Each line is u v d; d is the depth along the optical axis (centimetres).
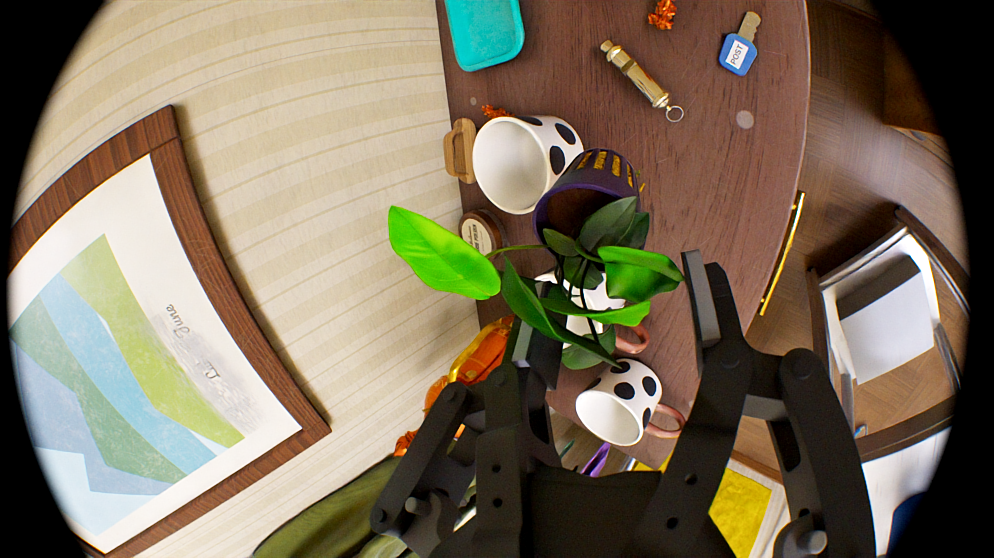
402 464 9.0
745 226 19.4
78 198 9.0
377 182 35.1
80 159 8.5
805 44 8.6
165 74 12.8
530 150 31.1
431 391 36.2
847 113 34.0
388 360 46.4
